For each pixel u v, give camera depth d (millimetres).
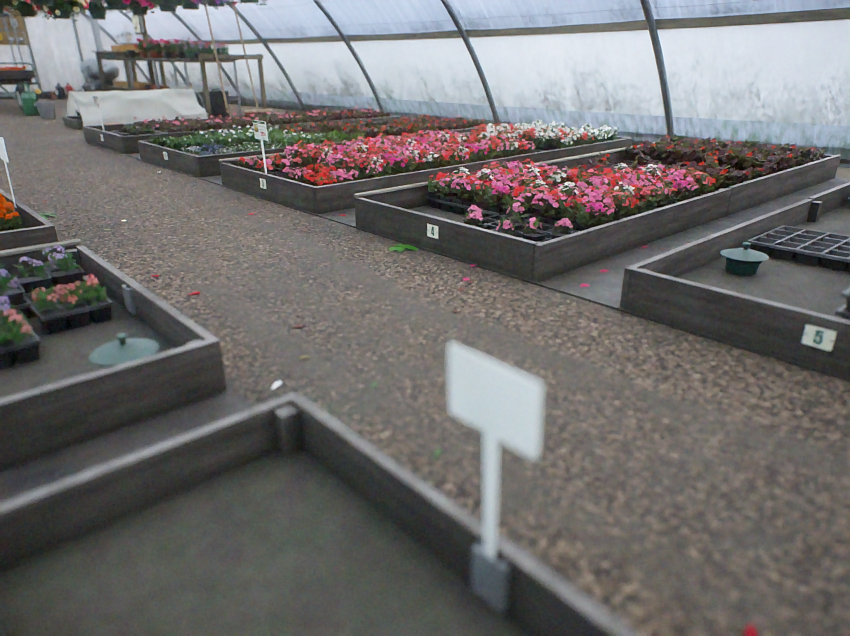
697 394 1593
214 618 912
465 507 1197
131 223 3259
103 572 996
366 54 7593
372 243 2900
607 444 1389
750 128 4943
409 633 885
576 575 1042
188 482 1178
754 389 1616
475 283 2380
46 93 12522
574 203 2798
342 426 1180
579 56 5512
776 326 1764
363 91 8280
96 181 4348
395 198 3272
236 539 1058
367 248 2824
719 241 2449
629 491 1241
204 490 1177
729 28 4468
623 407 1535
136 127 6226
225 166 4120
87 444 1394
